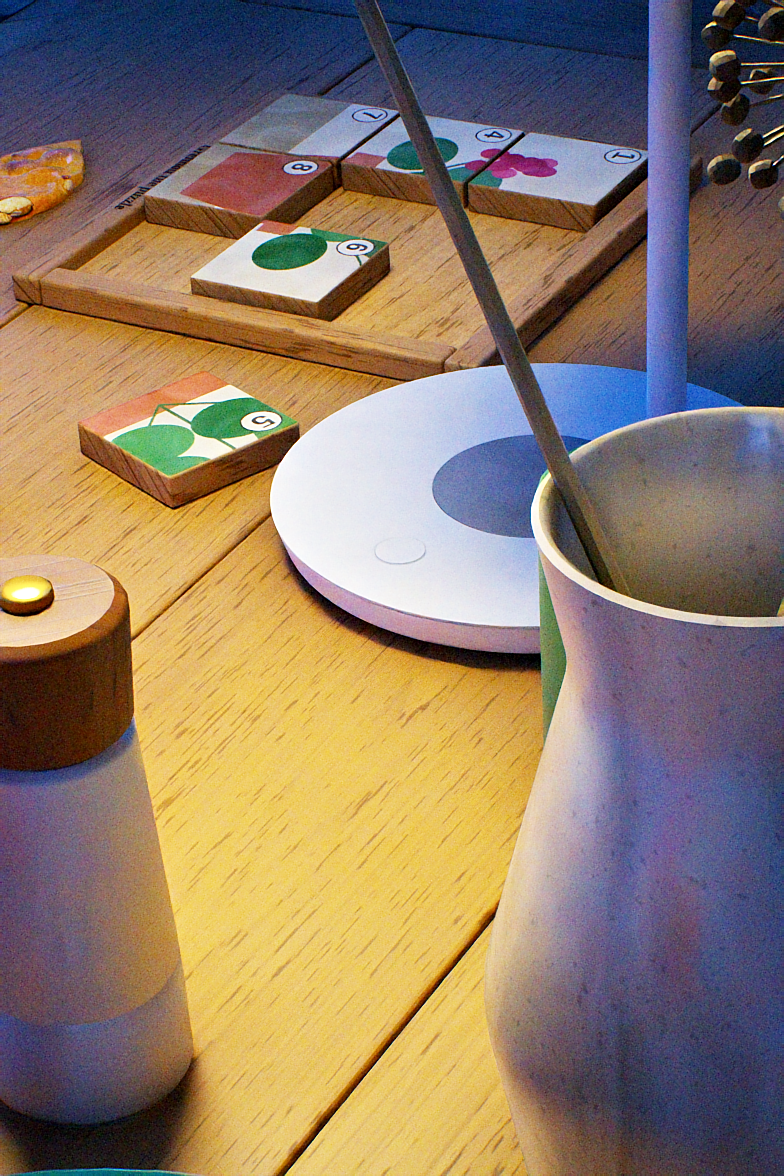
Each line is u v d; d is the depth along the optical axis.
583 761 0.671
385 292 1.214
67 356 1.195
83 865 0.761
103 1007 0.782
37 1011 0.782
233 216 1.260
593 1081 0.687
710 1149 0.679
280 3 1.515
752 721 0.637
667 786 0.654
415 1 1.506
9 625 0.735
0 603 0.741
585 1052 0.686
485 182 1.266
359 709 0.967
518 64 1.427
